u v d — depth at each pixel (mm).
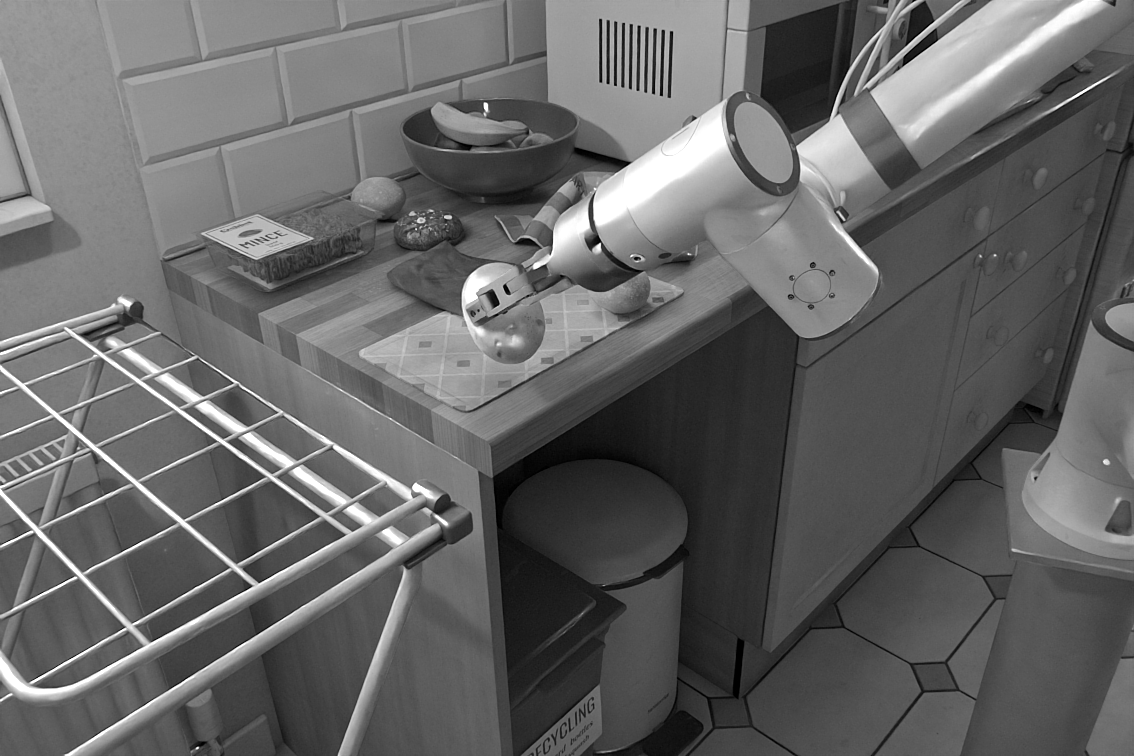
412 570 751
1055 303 2241
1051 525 974
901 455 1827
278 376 1134
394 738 1338
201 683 626
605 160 1520
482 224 1313
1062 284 2229
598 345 1031
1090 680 1049
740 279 1158
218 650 1531
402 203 1316
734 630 1702
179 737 1422
